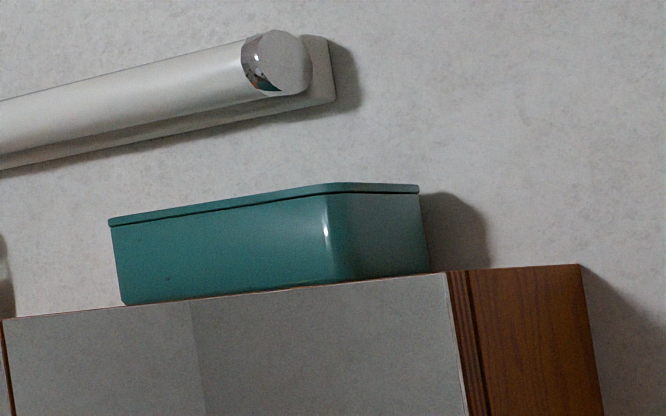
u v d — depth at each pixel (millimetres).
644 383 828
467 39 883
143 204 1059
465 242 894
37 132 1018
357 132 938
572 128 844
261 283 847
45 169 1120
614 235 833
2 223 1155
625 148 825
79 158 1096
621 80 823
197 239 875
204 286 875
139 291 908
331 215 815
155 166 1049
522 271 790
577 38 838
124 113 965
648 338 824
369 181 935
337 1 940
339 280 816
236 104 959
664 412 821
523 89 862
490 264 884
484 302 753
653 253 819
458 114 890
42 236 1128
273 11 973
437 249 907
